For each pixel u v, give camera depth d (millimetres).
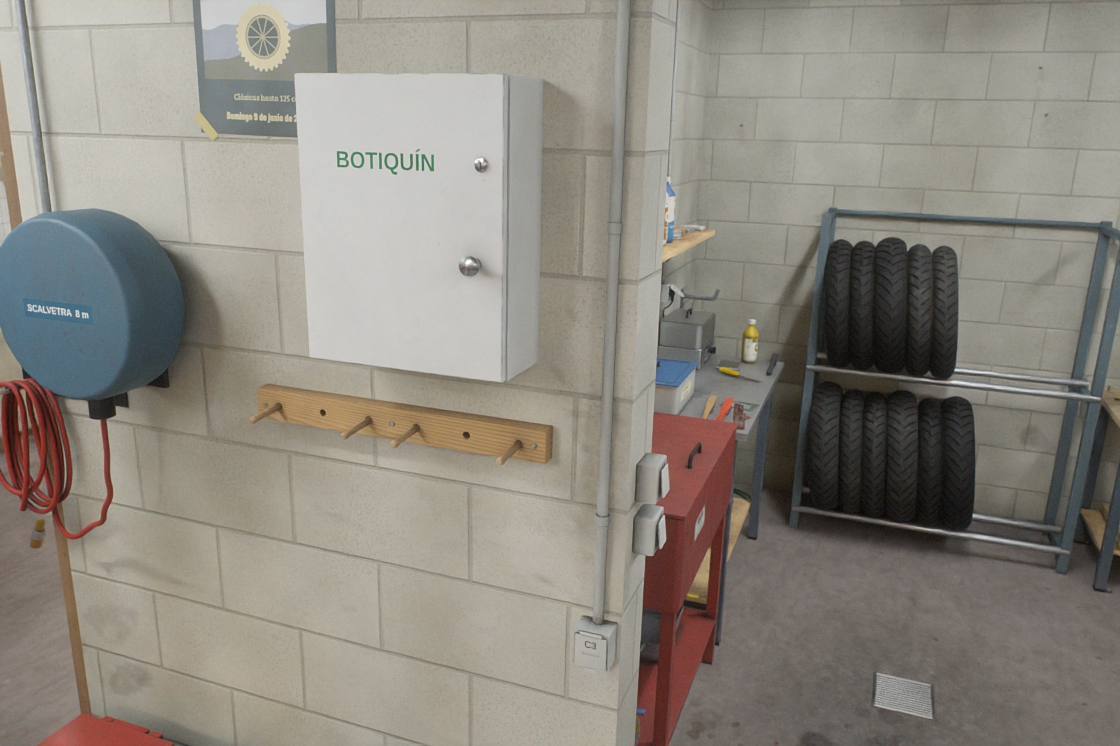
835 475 3947
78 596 2089
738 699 2946
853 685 3035
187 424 1826
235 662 1951
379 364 1437
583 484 1526
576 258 1428
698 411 3204
